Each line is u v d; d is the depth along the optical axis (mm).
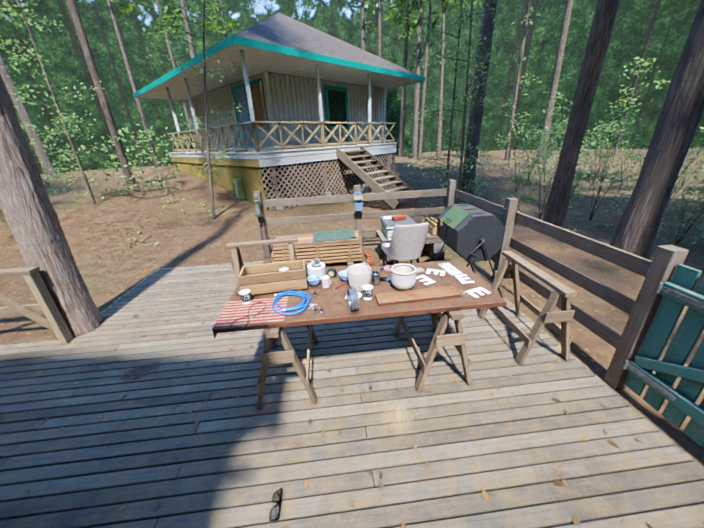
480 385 2262
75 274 2997
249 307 2035
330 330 2993
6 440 1999
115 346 2901
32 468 1813
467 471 1690
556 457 1741
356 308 1890
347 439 1902
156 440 1953
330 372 2454
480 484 1626
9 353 2869
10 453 1911
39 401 2300
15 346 2971
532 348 2621
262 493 1631
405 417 2033
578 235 2494
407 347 2704
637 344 2003
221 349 2789
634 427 1894
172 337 2998
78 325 3072
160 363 2646
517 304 3024
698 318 1664
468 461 1742
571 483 1611
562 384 2238
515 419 1986
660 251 1798
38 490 1694
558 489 1586
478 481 1640
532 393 2177
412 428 1954
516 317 3067
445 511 1516
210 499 1614
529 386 2234
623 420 1952
